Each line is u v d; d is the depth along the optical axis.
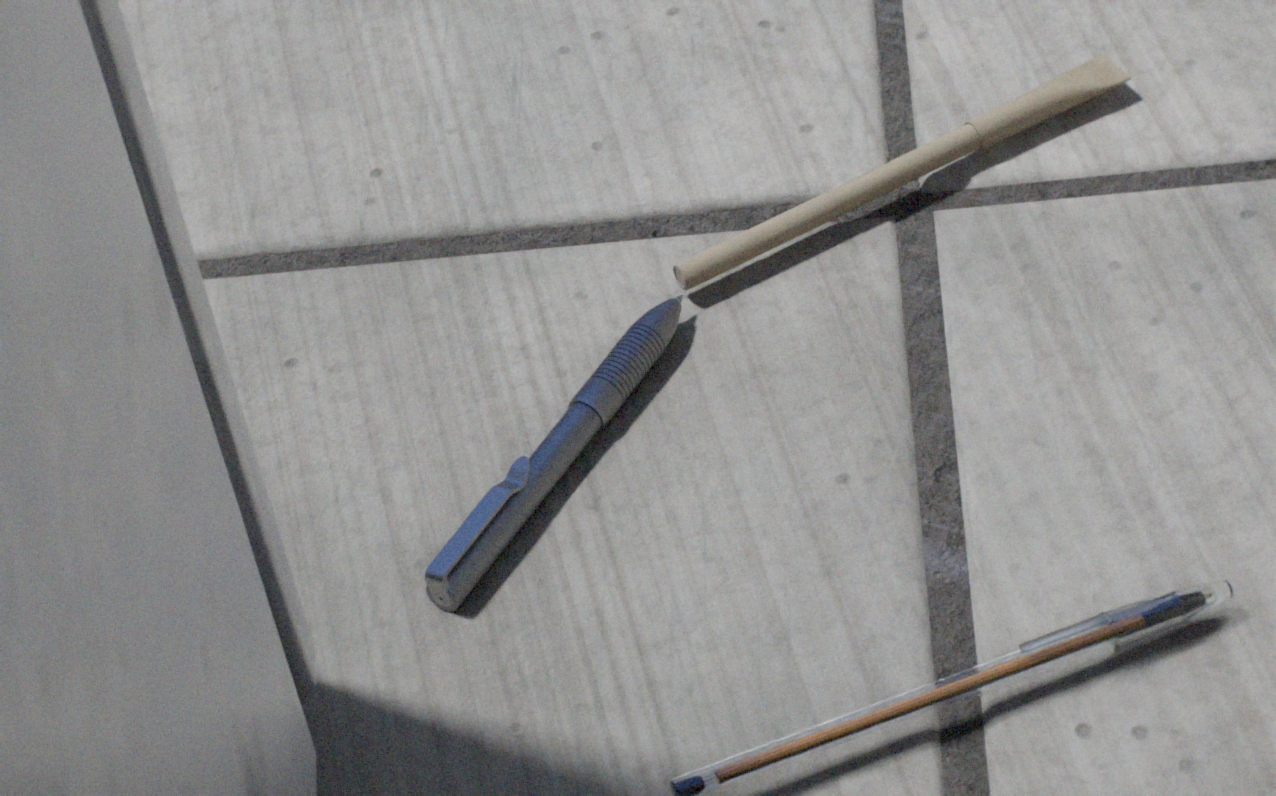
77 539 0.485
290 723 0.671
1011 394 0.823
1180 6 0.933
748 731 0.750
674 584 0.788
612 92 0.938
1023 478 0.800
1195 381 0.818
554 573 0.796
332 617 0.795
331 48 0.973
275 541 0.689
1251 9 0.927
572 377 0.849
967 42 0.933
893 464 0.809
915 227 0.879
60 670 0.460
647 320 0.844
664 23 0.960
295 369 0.866
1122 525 0.784
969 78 0.921
